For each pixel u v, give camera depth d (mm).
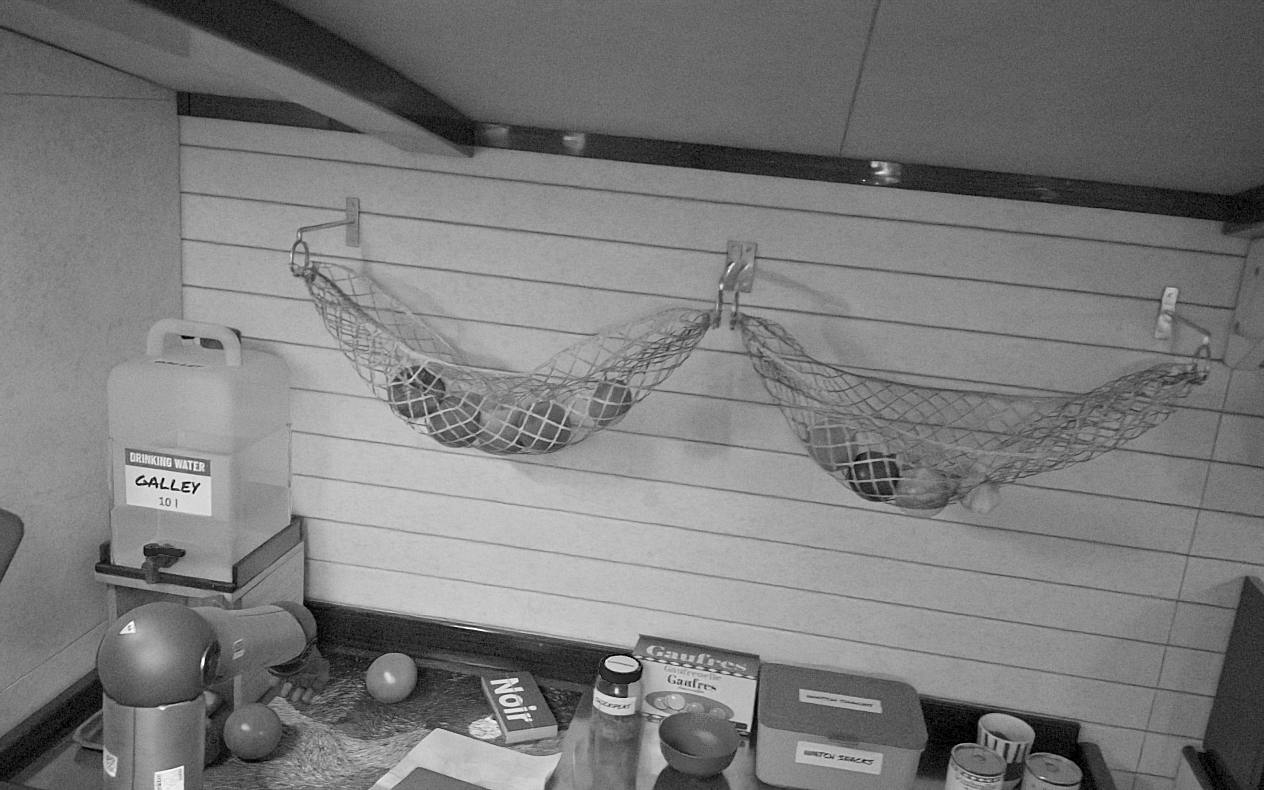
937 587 1694
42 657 1541
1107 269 1540
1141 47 820
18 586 1472
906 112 1201
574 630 1812
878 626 1726
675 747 1635
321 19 1075
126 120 1572
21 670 1499
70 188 1473
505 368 1718
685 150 1584
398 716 1674
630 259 1643
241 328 1772
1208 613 1637
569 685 1808
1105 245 1532
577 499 1753
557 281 1670
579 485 1747
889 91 1101
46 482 1502
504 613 1825
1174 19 733
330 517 1832
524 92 1353
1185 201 1495
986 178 1529
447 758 1576
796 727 1543
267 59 1019
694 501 1723
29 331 1430
